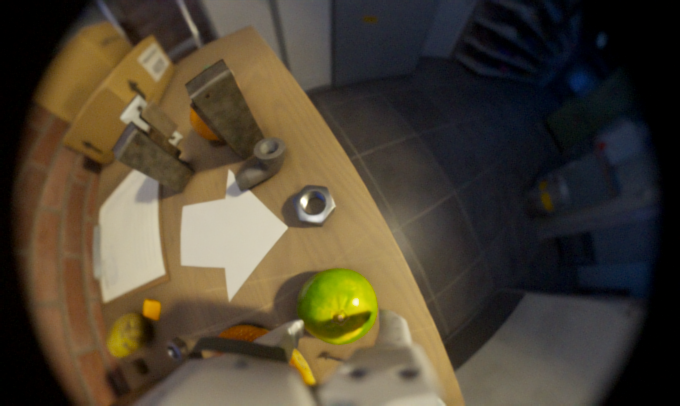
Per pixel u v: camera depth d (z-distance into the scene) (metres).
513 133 1.258
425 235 0.958
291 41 0.665
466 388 0.356
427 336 0.128
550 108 1.852
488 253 0.934
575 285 0.799
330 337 0.094
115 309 0.104
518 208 1.025
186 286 0.131
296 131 0.173
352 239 0.149
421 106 1.205
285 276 0.141
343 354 0.124
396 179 1.032
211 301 0.130
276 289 0.138
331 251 0.146
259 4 0.365
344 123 1.121
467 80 1.432
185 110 0.190
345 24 0.653
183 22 0.344
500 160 1.130
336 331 0.093
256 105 0.184
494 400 0.216
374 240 0.149
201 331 0.120
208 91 0.073
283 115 0.179
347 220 0.153
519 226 0.986
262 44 0.238
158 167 0.107
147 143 0.082
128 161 0.070
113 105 0.095
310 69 0.938
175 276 0.133
